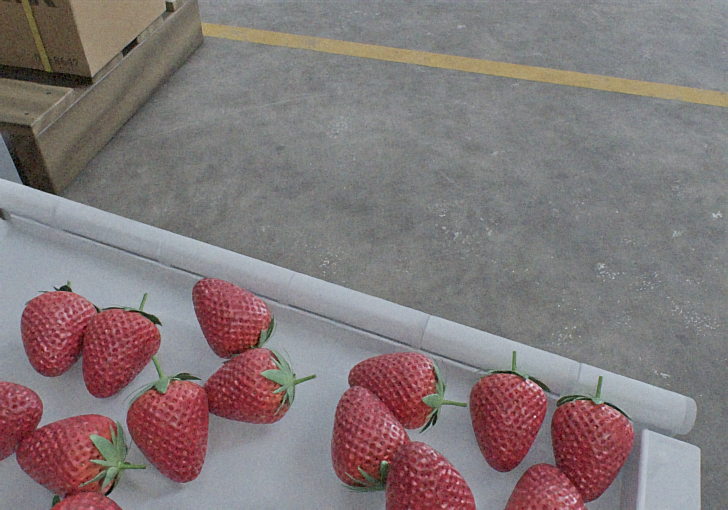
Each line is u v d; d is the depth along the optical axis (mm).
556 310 905
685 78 1447
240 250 972
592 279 954
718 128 1290
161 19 1279
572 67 1466
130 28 1157
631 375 826
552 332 875
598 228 1042
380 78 1392
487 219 1049
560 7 1727
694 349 862
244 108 1279
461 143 1214
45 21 1010
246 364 298
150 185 1083
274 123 1242
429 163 1161
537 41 1562
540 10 1706
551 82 1407
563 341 863
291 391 303
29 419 276
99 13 1055
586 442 281
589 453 280
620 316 901
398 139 1216
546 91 1377
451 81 1394
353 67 1426
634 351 855
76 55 1042
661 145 1235
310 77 1384
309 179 1112
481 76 1417
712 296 937
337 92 1340
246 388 293
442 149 1196
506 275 953
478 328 875
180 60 1392
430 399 295
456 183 1119
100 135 1141
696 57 1530
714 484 718
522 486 269
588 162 1182
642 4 1765
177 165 1128
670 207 1091
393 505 251
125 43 1149
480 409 297
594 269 970
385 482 271
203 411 290
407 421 298
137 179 1094
